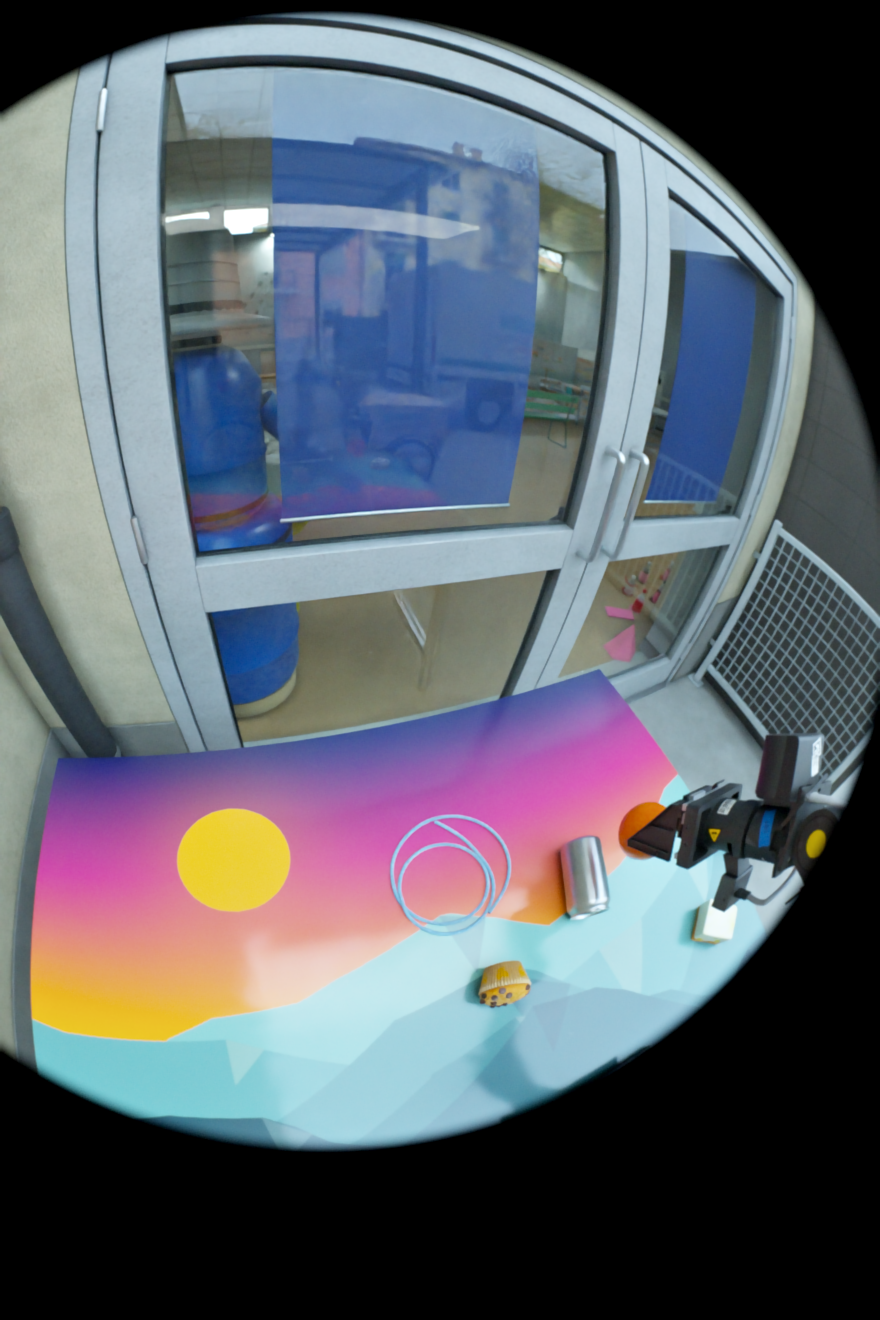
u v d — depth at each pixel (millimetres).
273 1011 318
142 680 949
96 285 483
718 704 1545
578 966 319
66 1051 201
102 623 834
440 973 356
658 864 413
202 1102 186
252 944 399
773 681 1215
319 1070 245
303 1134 154
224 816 563
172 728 1061
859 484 619
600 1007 251
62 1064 179
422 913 433
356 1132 156
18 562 633
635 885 398
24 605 657
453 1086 206
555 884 437
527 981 292
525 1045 238
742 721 1401
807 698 971
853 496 669
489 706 736
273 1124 167
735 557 1263
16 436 576
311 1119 177
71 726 839
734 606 1506
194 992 330
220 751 664
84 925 382
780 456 980
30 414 563
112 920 399
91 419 603
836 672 764
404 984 348
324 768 641
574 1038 223
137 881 457
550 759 624
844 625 772
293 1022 306
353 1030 296
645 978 261
